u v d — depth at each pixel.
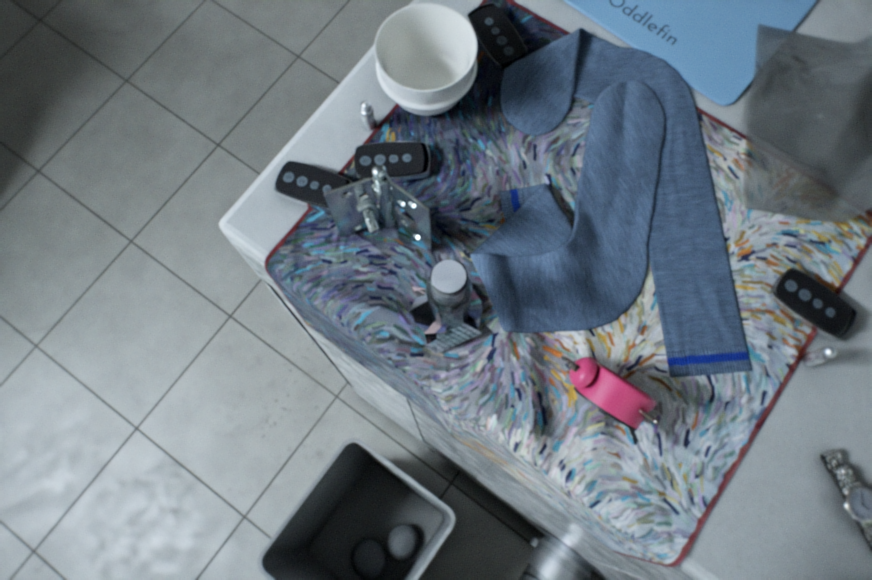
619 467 0.565
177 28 1.850
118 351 1.600
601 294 0.604
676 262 0.613
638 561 0.724
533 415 0.578
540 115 0.656
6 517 1.497
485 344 0.596
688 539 0.548
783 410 0.579
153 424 1.551
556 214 0.618
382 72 0.599
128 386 1.576
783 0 0.690
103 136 1.760
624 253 0.616
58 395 1.572
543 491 0.693
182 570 1.463
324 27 1.847
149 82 1.804
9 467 1.527
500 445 0.601
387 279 0.614
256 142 1.751
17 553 1.476
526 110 0.658
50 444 1.541
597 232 0.621
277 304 1.628
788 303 0.591
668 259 0.614
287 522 1.175
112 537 1.483
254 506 1.499
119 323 1.619
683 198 0.631
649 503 0.557
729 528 0.552
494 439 0.593
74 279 1.651
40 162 1.741
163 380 1.579
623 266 0.612
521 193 0.634
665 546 0.548
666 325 0.597
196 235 1.680
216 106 1.781
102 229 1.687
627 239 0.620
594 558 1.100
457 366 0.590
